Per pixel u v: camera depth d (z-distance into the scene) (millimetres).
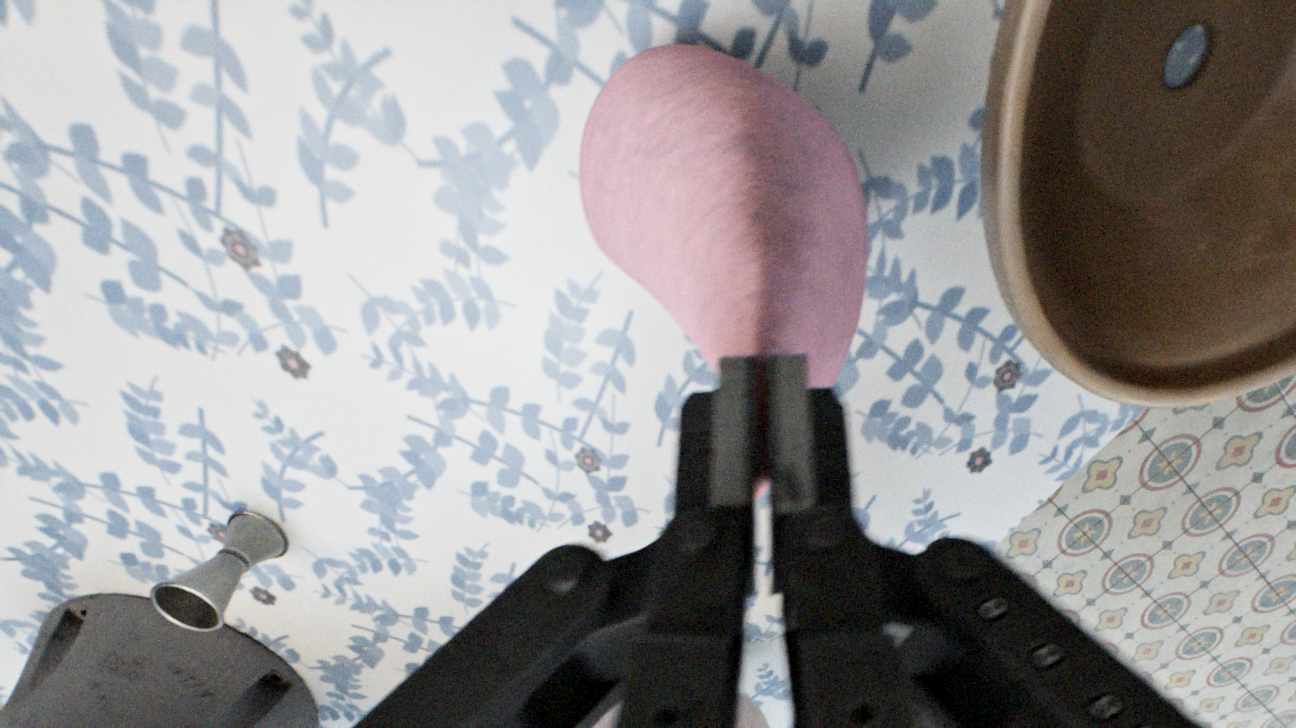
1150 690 72
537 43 321
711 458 97
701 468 96
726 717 78
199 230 371
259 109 334
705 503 93
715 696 68
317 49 319
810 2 315
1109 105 342
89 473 477
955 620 78
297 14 310
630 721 67
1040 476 515
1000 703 93
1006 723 91
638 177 229
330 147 347
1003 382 458
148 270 384
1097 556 1433
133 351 417
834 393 102
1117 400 351
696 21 318
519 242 383
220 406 445
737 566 82
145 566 539
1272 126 346
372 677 650
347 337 417
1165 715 70
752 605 602
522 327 417
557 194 366
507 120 342
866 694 67
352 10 310
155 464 474
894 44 327
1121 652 1670
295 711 646
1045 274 345
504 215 372
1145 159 360
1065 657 74
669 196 190
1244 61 332
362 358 426
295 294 397
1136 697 71
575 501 513
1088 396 468
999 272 313
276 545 518
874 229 386
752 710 555
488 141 348
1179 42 332
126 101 330
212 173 353
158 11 307
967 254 398
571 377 442
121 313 400
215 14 309
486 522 523
